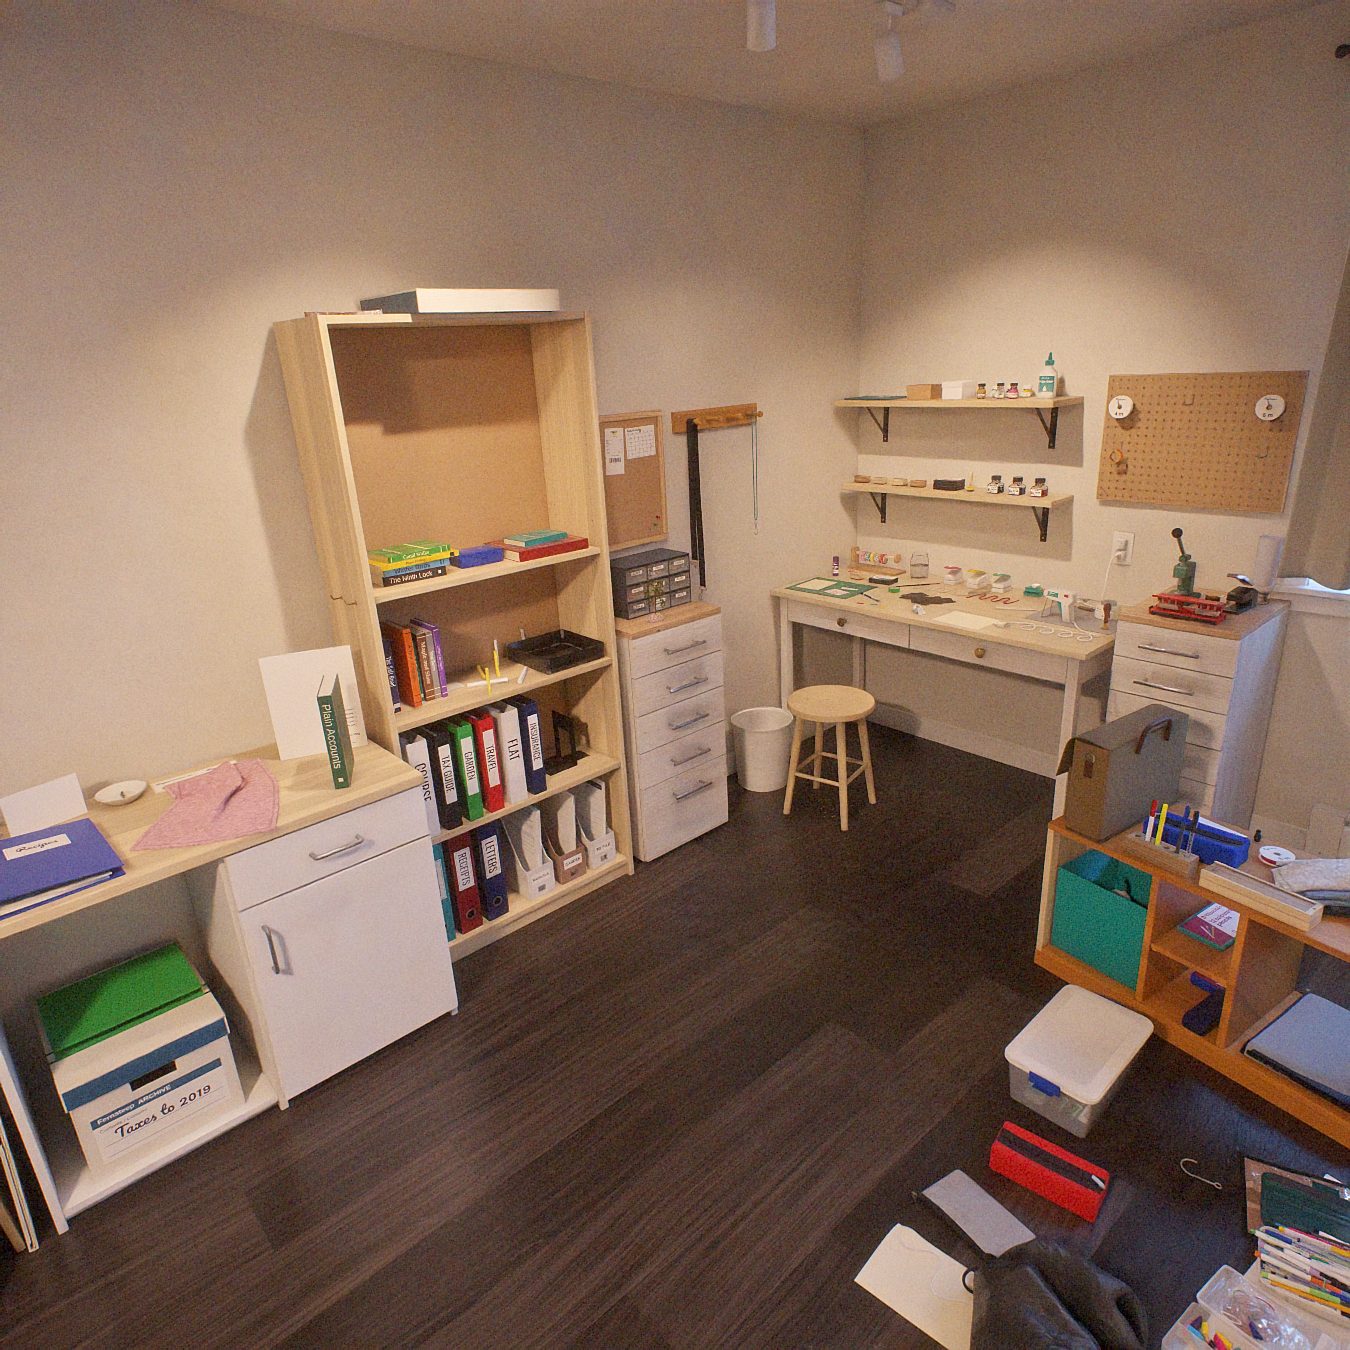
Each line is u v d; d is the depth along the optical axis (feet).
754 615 12.009
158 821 6.661
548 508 9.359
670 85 9.075
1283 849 7.167
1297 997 7.468
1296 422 8.744
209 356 7.056
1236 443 9.165
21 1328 5.637
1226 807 9.286
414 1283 5.757
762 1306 5.501
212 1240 6.123
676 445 10.443
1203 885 6.831
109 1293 5.815
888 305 11.756
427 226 7.966
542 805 9.984
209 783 7.014
